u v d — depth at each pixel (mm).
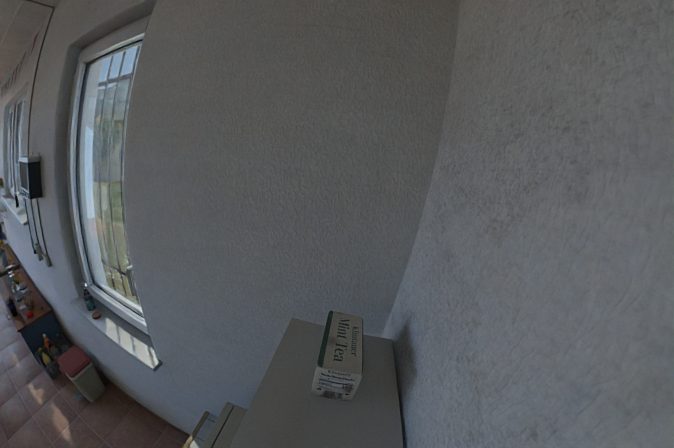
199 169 470
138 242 561
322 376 258
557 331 89
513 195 164
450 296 249
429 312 298
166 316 633
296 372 308
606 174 70
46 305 963
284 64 387
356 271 494
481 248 205
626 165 55
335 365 261
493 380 130
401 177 428
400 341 386
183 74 407
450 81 361
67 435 476
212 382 708
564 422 57
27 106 482
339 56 373
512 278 147
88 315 731
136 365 820
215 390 725
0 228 1169
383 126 405
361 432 227
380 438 220
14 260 1024
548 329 97
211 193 483
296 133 427
